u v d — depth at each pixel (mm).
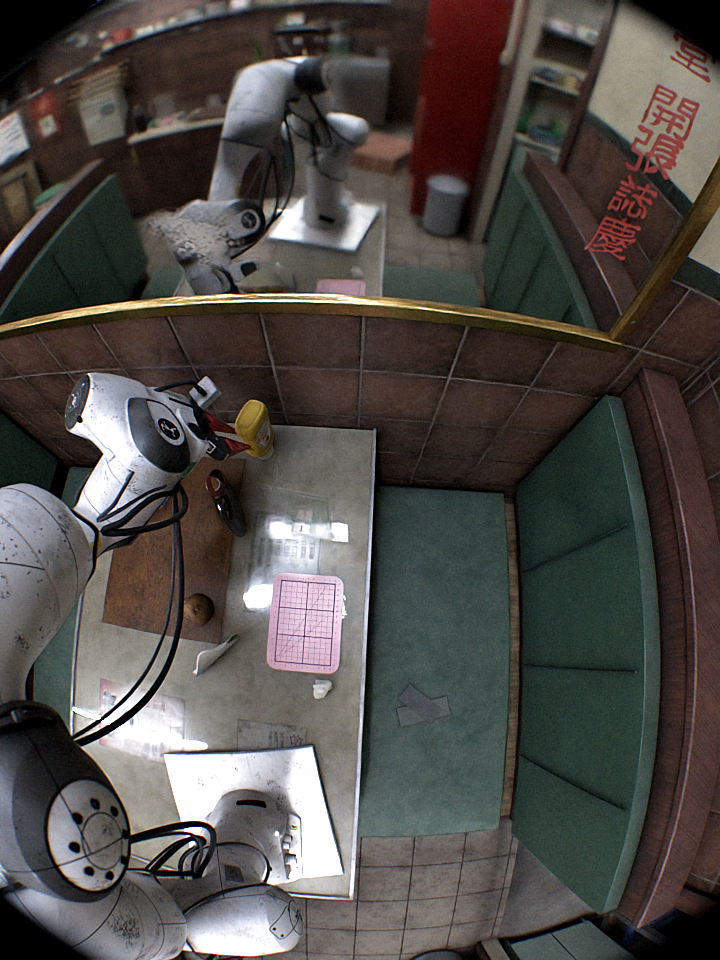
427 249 421
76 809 103
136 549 723
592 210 330
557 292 456
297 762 584
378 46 193
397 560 1050
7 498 189
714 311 420
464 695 922
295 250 429
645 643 481
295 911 240
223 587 709
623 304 450
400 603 1007
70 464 1114
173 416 444
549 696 739
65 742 133
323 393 741
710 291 390
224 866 297
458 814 792
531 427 810
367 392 732
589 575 670
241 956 184
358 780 589
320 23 167
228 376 695
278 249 426
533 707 803
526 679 873
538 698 788
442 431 853
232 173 322
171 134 263
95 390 374
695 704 369
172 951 118
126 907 121
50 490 1057
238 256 433
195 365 665
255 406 693
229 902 223
